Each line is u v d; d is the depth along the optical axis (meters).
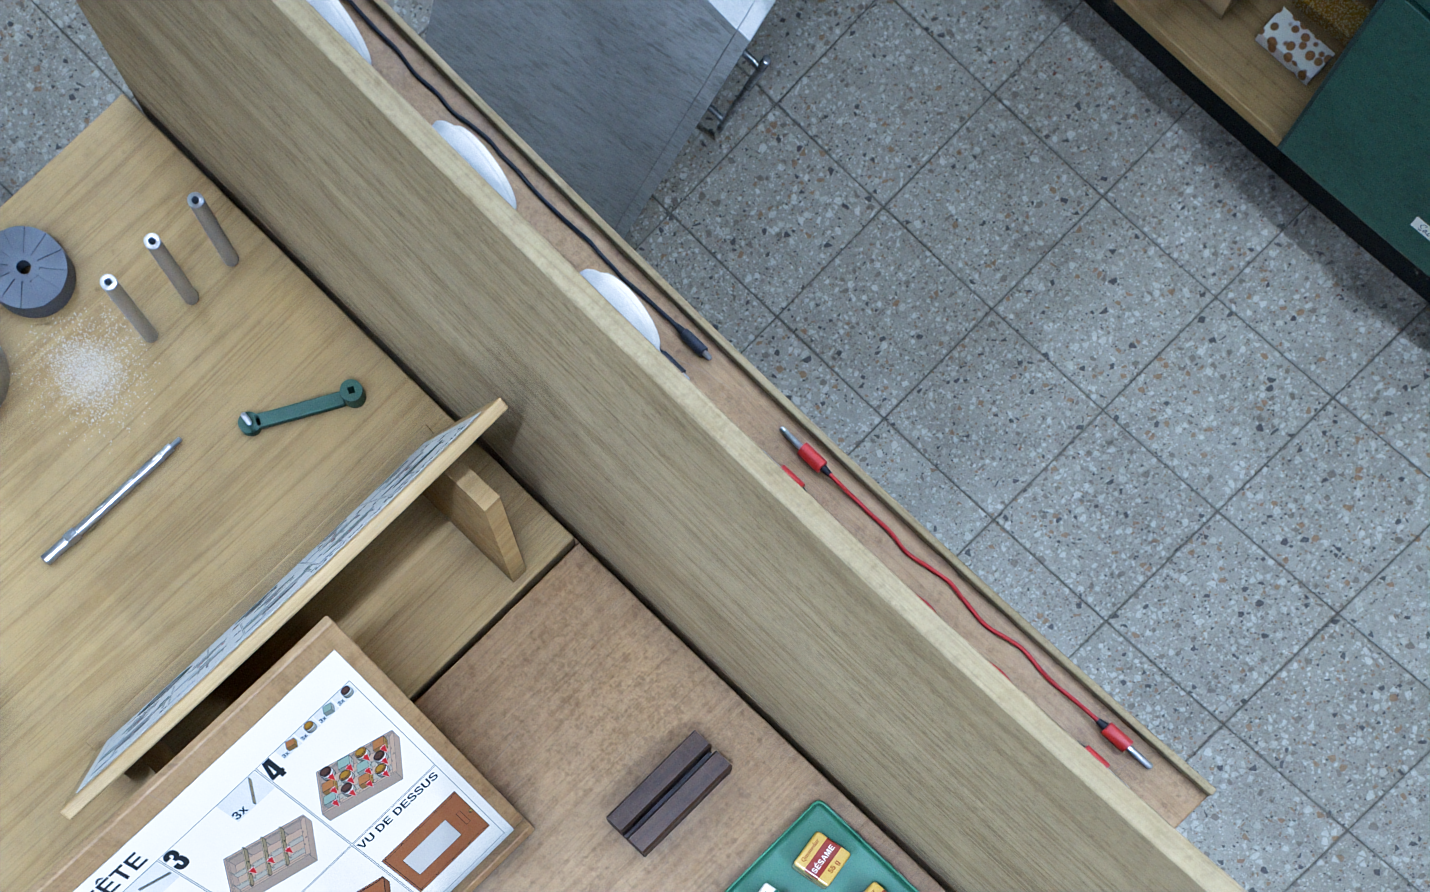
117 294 1.221
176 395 1.293
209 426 1.289
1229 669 2.125
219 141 1.199
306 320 1.299
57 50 2.258
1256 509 2.151
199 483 1.284
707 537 0.966
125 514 1.281
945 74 2.234
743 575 0.970
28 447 1.289
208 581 1.273
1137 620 2.135
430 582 1.271
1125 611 2.137
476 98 1.308
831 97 2.233
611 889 1.237
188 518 1.280
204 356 1.296
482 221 0.831
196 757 0.956
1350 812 2.098
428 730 1.084
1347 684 2.119
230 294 1.302
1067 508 2.156
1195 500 2.154
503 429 1.192
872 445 2.173
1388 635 2.126
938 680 0.827
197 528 1.279
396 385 1.291
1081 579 2.144
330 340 1.297
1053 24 2.239
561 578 1.269
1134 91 2.225
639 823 1.235
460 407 1.256
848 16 2.247
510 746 1.253
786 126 2.230
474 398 1.187
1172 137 2.216
